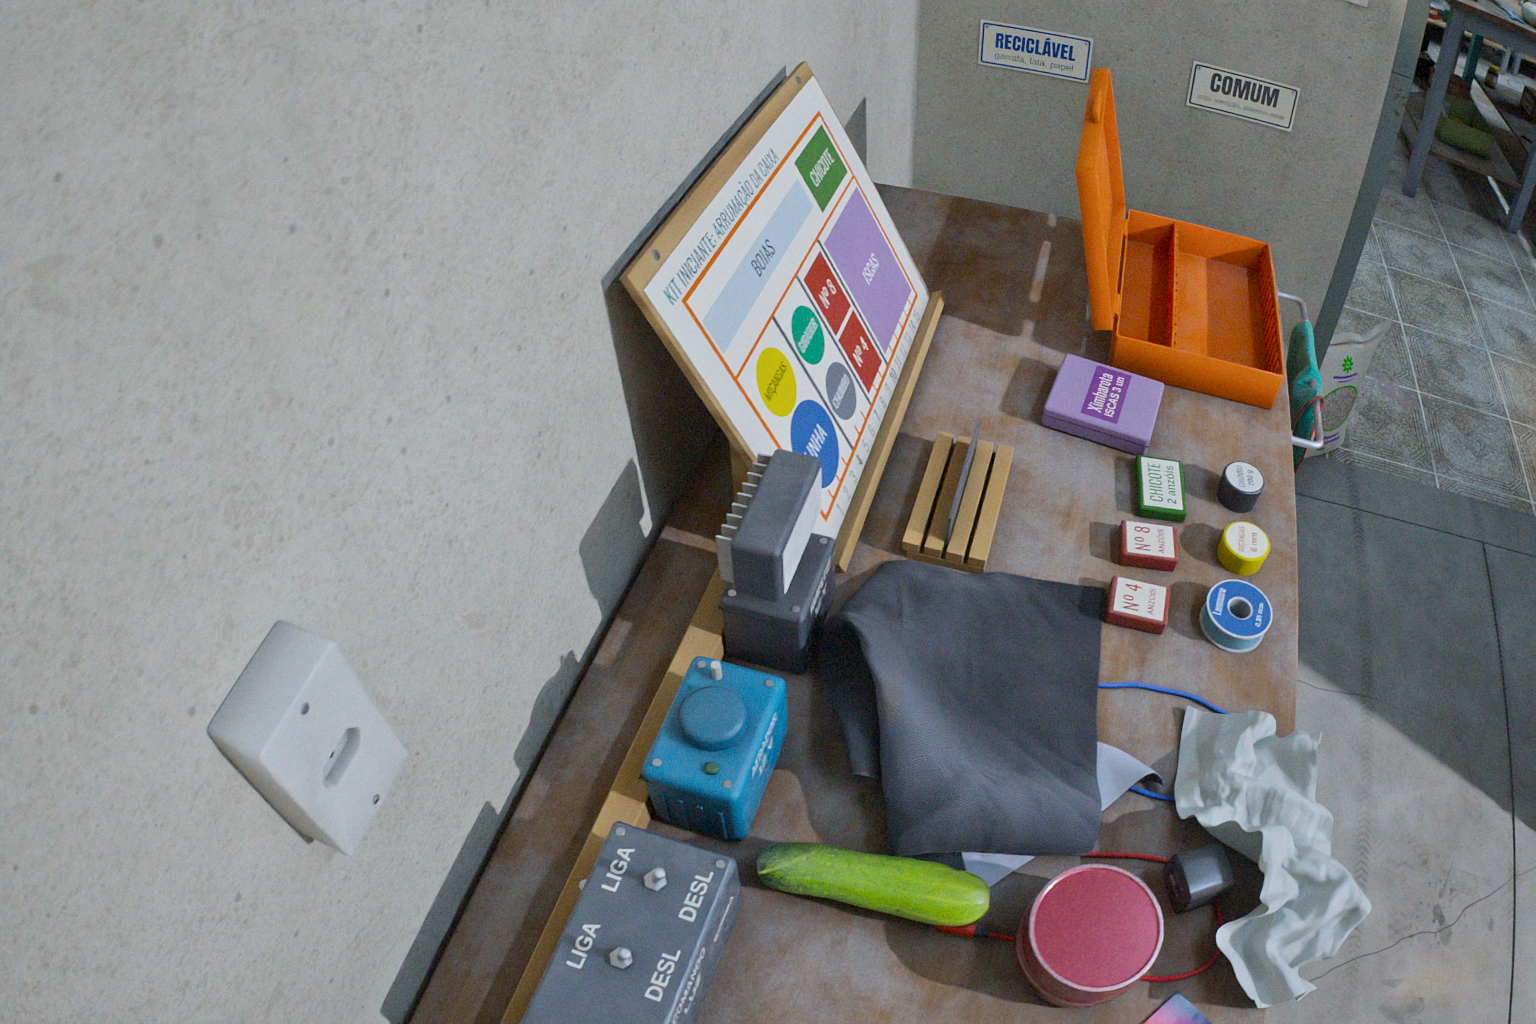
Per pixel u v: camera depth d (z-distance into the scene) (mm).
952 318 1150
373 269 473
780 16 953
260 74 354
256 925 460
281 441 435
